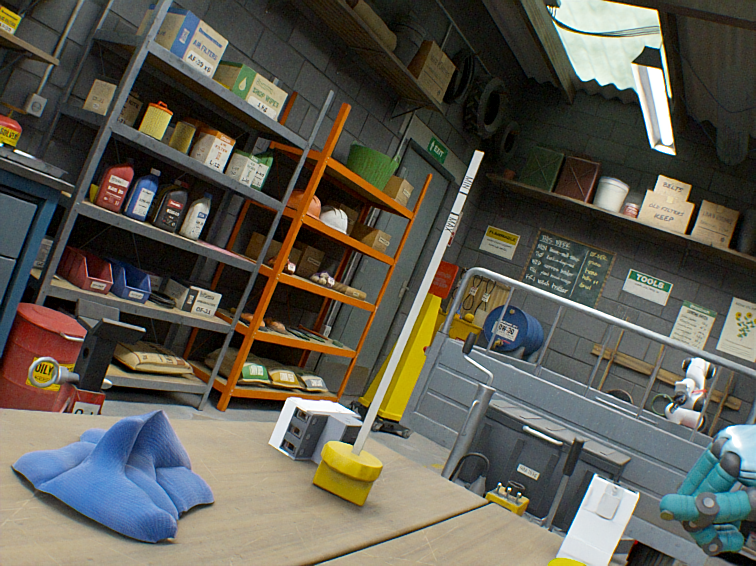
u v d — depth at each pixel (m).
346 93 4.250
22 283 2.080
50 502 0.317
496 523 0.615
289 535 0.409
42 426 0.405
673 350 5.342
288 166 4.029
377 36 3.911
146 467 0.368
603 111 6.077
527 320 5.398
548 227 6.103
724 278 5.264
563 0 4.747
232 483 0.458
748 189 5.303
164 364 3.176
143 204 2.799
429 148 5.328
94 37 2.616
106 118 2.433
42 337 2.141
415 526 0.523
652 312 5.495
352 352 4.522
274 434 0.587
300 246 4.185
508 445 2.074
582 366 5.683
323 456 0.516
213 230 3.645
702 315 5.281
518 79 6.324
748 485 0.322
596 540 0.560
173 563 0.314
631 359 5.474
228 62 3.056
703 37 4.327
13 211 1.982
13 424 0.387
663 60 4.935
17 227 2.011
